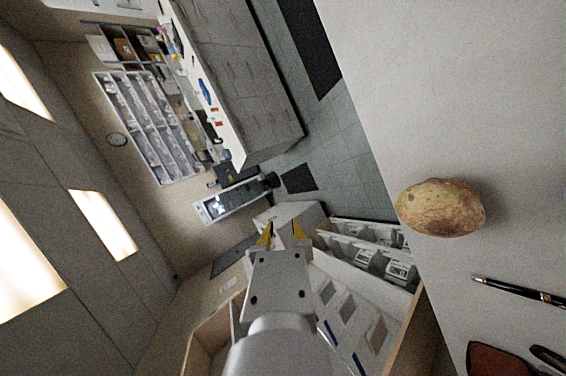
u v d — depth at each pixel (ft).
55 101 7.527
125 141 9.408
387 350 2.530
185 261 10.310
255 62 4.715
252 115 4.444
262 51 4.902
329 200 6.517
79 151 7.336
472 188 0.707
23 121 5.417
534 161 0.610
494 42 0.564
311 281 4.766
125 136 9.495
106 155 8.963
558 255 0.666
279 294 0.401
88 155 7.807
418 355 2.036
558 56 0.487
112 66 9.315
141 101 10.036
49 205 4.821
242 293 4.396
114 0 6.656
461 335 1.240
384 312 3.067
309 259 0.623
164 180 9.755
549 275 0.713
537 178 0.622
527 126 0.588
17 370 2.812
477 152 0.723
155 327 6.243
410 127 0.891
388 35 0.788
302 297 0.385
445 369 2.115
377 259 3.536
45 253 4.078
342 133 4.449
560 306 0.694
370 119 1.055
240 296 4.359
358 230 4.942
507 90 0.587
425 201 0.756
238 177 11.225
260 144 4.464
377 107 0.985
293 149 7.012
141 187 9.603
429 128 0.825
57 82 8.300
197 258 10.681
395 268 3.075
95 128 8.857
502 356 1.008
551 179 0.597
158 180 9.751
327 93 4.252
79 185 6.315
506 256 0.806
